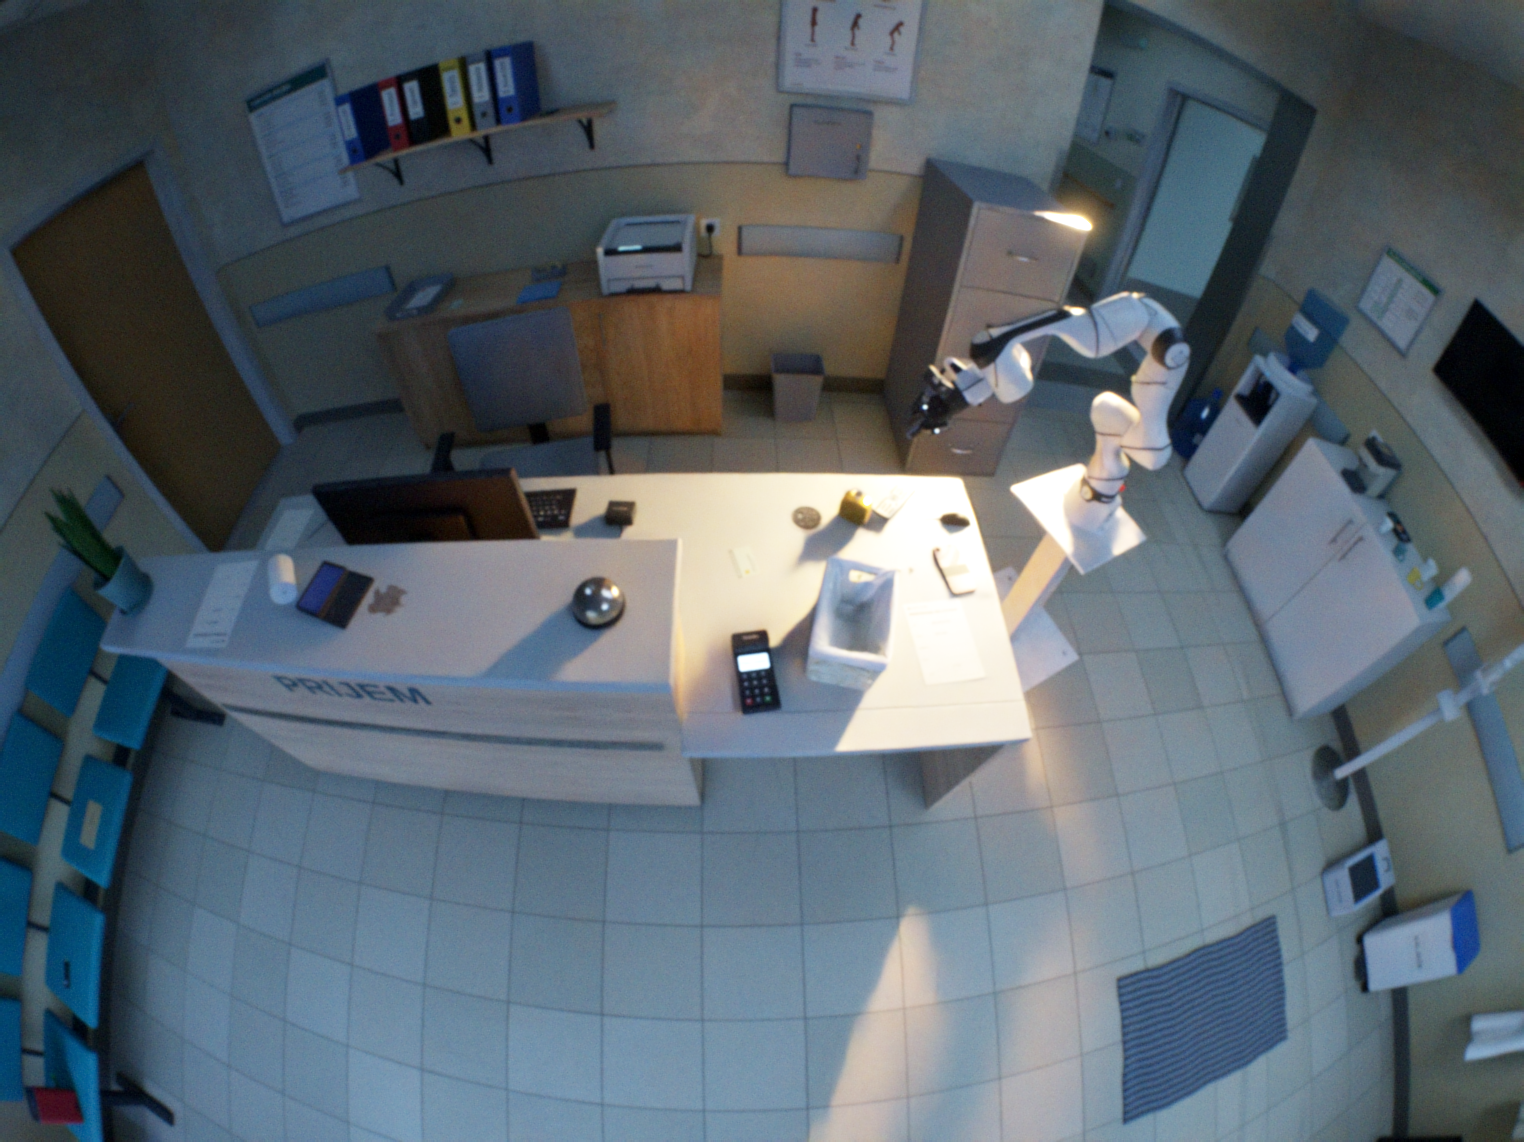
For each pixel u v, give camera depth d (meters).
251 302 2.090
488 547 0.939
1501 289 0.652
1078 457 2.793
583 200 2.048
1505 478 0.855
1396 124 0.828
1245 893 1.484
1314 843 1.548
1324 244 1.601
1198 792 1.744
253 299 2.080
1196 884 1.537
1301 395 1.882
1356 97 0.969
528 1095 1.180
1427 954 0.829
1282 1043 1.087
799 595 1.335
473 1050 1.241
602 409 1.817
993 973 1.441
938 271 1.973
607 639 0.846
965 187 1.652
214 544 2.229
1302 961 1.267
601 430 1.755
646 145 1.867
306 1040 1.131
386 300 2.298
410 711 1.097
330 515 1.032
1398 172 0.958
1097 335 1.008
